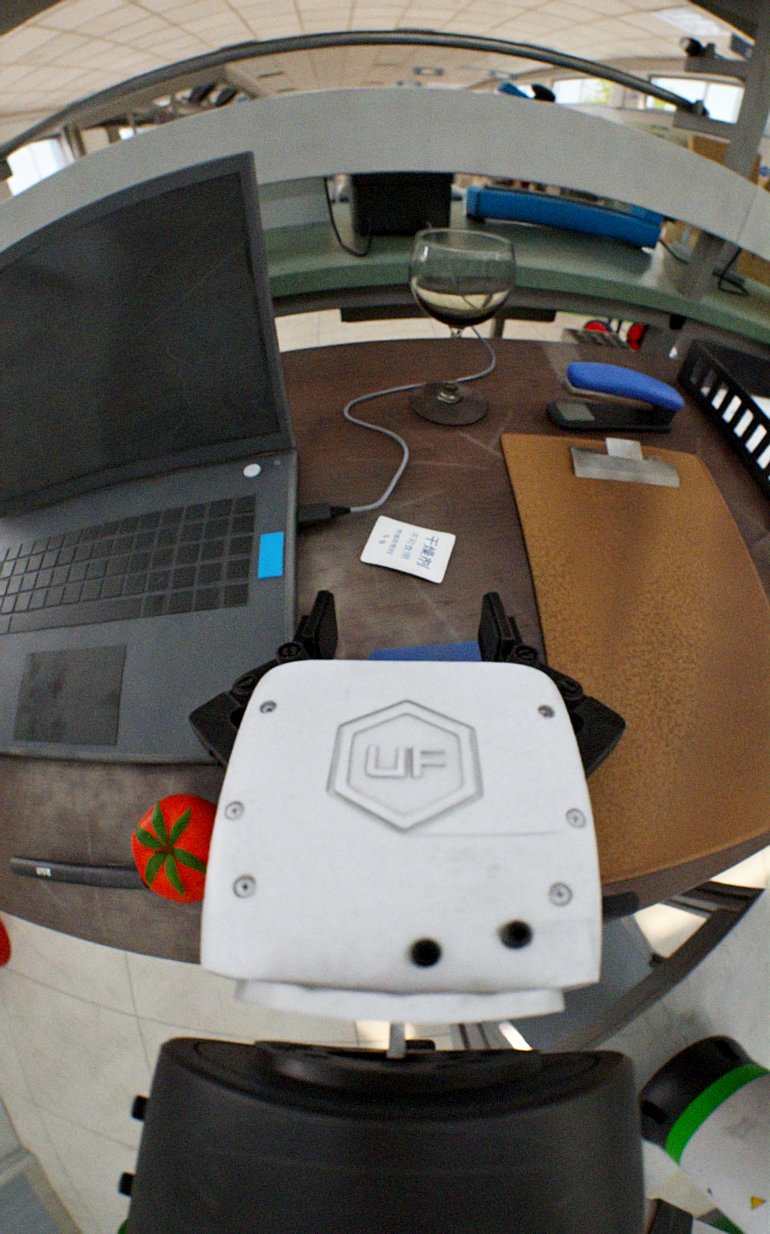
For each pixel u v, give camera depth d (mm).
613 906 77
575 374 288
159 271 181
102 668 217
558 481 298
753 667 223
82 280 169
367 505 292
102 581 245
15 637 227
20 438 234
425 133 223
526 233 494
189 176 140
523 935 57
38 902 161
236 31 1260
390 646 243
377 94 181
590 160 232
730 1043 161
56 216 210
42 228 132
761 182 482
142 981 625
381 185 379
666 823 184
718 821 180
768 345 451
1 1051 371
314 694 118
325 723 108
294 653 157
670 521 282
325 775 93
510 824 80
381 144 233
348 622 251
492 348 399
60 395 221
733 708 212
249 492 276
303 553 275
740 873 697
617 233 504
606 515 283
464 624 249
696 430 345
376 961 56
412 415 339
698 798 188
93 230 147
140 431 257
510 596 257
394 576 265
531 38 1563
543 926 61
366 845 77
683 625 241
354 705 113
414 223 437
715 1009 200
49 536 269
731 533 277
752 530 283
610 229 499
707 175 205
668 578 258
